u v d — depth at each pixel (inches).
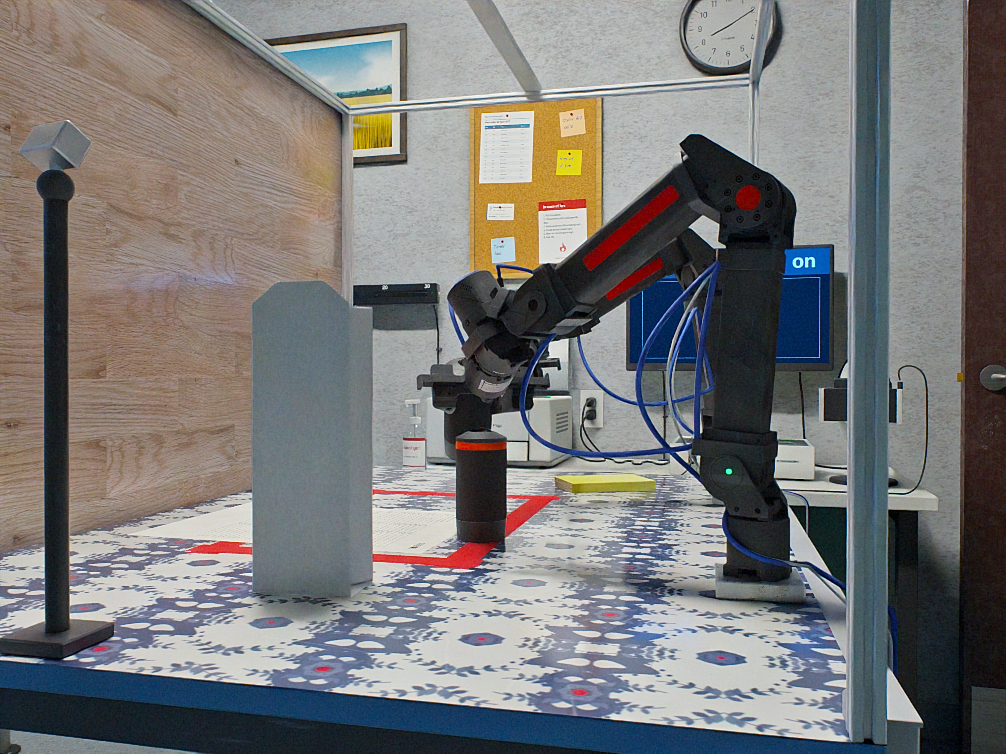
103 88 46.52
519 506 54.08
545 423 89.17
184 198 53.77
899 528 72.10
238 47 59.89
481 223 104.90
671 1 98.92
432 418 92.62
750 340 32.21
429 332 107.47
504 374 39.11
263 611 30.26
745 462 32.14
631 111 100.29
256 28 113.87
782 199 31.87
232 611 30.25
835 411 73.90
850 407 20.01
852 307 19.60
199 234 55.37
